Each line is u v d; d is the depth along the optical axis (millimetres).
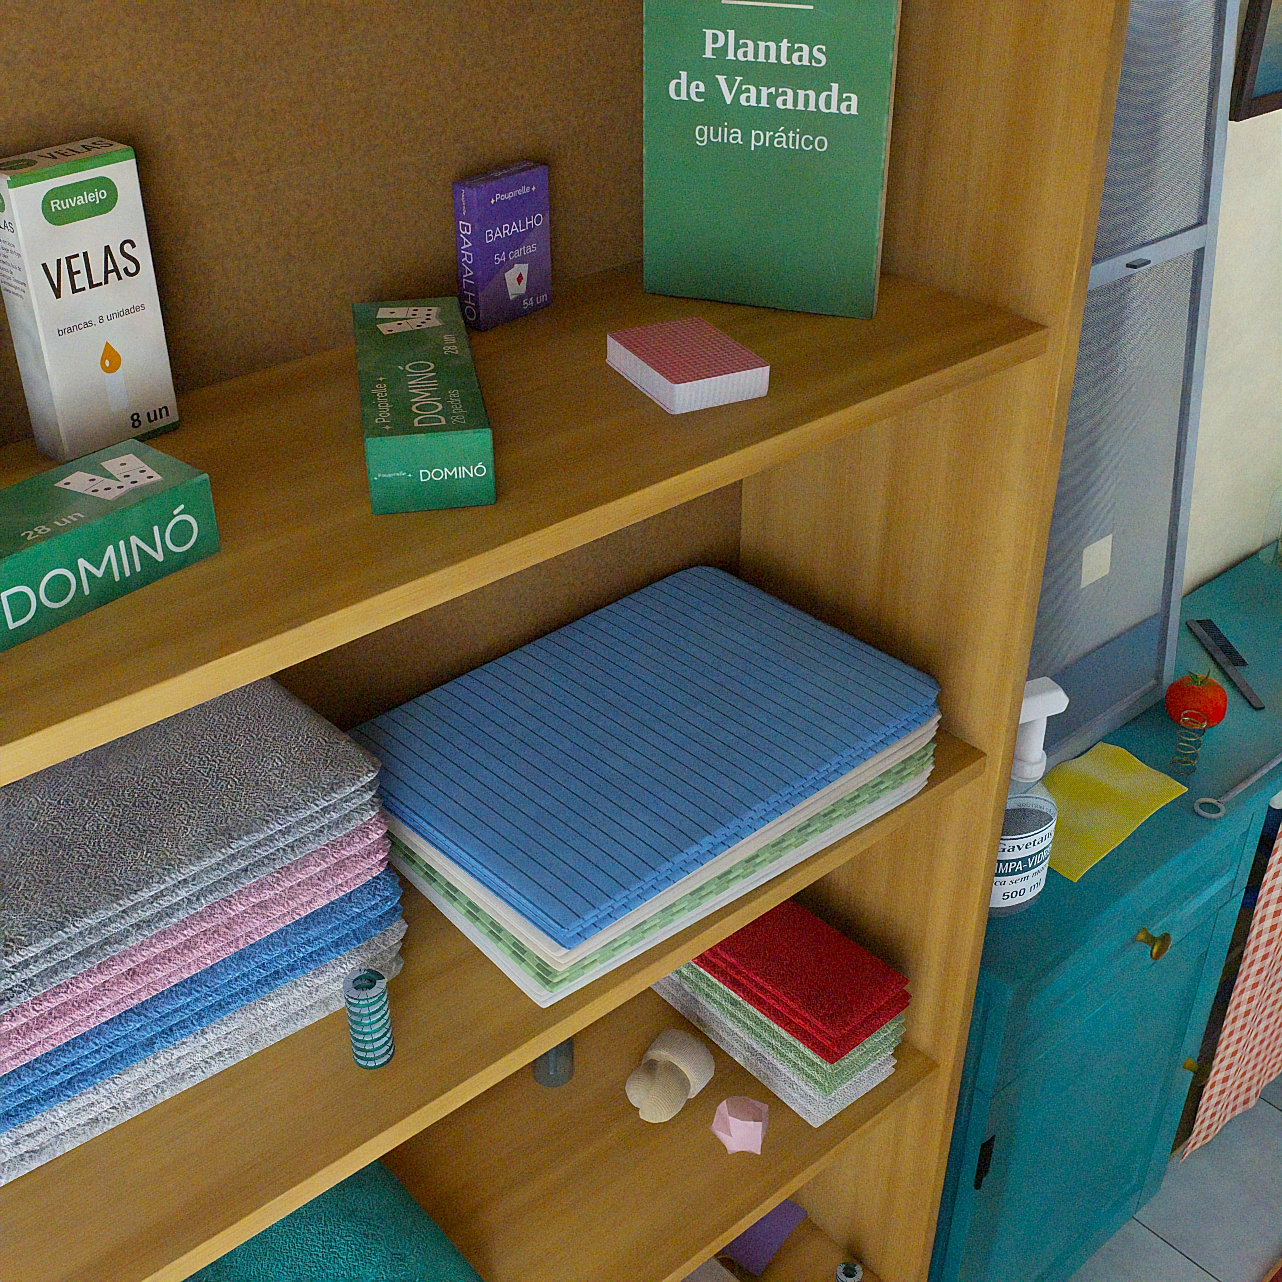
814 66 924
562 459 826
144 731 915
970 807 1205
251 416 873
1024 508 1057
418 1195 1238
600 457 828
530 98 978
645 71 959
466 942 1000
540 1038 935
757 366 885
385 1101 890
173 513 711
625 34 1007
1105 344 1464
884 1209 1503
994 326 988
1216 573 2018
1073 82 911
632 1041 1377
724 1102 1265
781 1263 1571
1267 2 1497
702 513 1256
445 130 947
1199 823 1574
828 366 932
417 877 1025
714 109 957
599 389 903
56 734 624
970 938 1261
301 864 881
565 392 900
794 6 909
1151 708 1745
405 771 1011
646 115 973
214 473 812
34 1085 815
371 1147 870
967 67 963
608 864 934
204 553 733
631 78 1025
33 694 641
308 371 927
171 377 843
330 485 800
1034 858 1426
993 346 959
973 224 1004
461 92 943
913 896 1298
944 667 1172
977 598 1121
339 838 899
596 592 1210
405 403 784
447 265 989
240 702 941
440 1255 1118
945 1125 1386
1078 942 1441
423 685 1127
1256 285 1767
